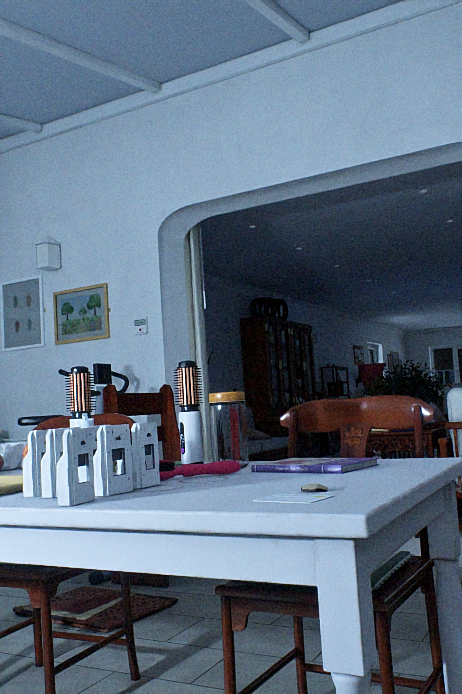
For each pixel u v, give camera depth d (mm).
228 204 4116
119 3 3051
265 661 2282
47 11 3028
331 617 917
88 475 1185
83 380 1661
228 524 966
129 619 2195
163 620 2801
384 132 3504
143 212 4233
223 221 6203
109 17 3176
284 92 3795
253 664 2262
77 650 2505
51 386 4538
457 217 6578
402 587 1497
